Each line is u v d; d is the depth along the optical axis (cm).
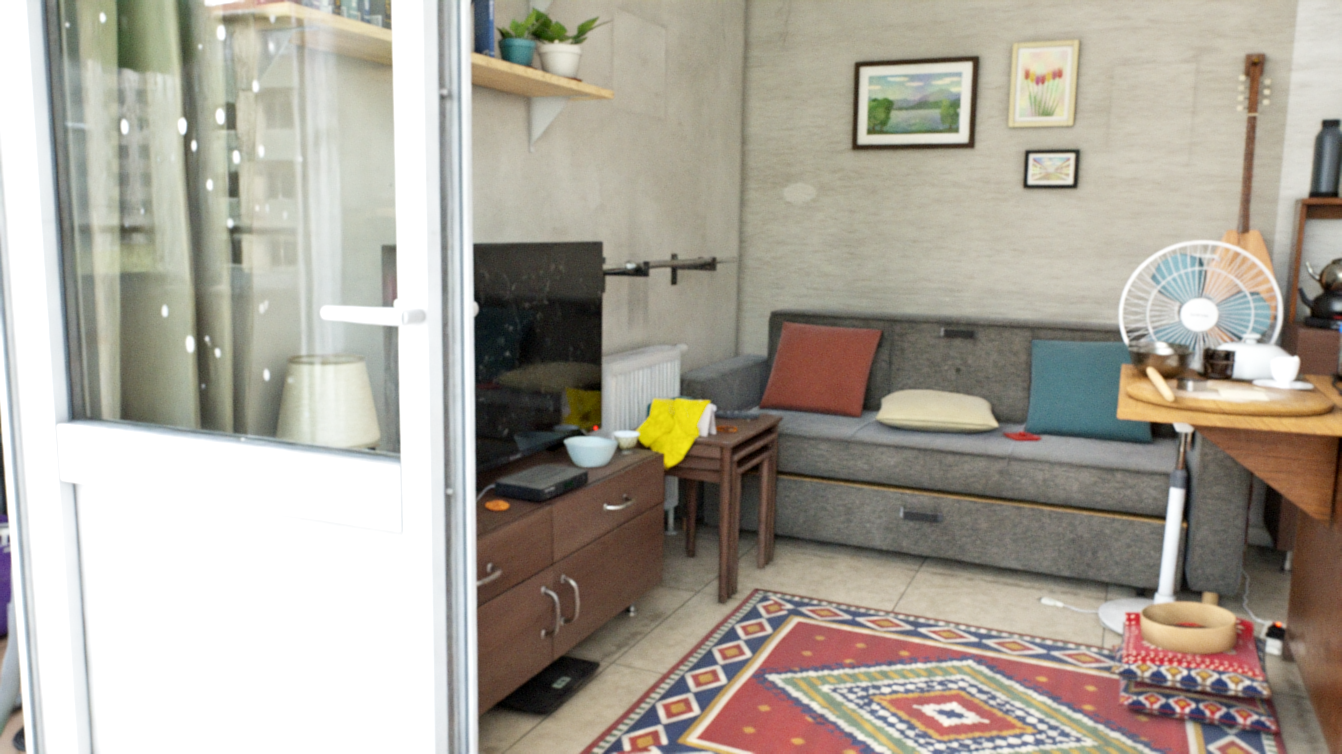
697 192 412.5
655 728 238.6
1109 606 315.7
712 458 320.5
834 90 435.4
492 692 227.5
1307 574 259.6
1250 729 238.0
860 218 437.5
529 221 299.6
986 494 343.7
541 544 242.4
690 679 264.6
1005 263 415.4
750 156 454.3
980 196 416.3
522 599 236.3
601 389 308.3
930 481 349.3
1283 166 371.8
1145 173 390.6
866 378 404.2
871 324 417.7
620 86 345.4
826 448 363.1
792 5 438.4
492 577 215.7
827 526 366.5
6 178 164.4
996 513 341.5
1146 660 248.6
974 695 258.2
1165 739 237.4
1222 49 375.2
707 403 319.2
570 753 228.0
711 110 419.7
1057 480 331.9
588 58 324.2
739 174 454.5
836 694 257.5
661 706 249.5
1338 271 343.9
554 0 303.3
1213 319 282.8
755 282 460.5
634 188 360.6
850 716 246.0
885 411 368.9
